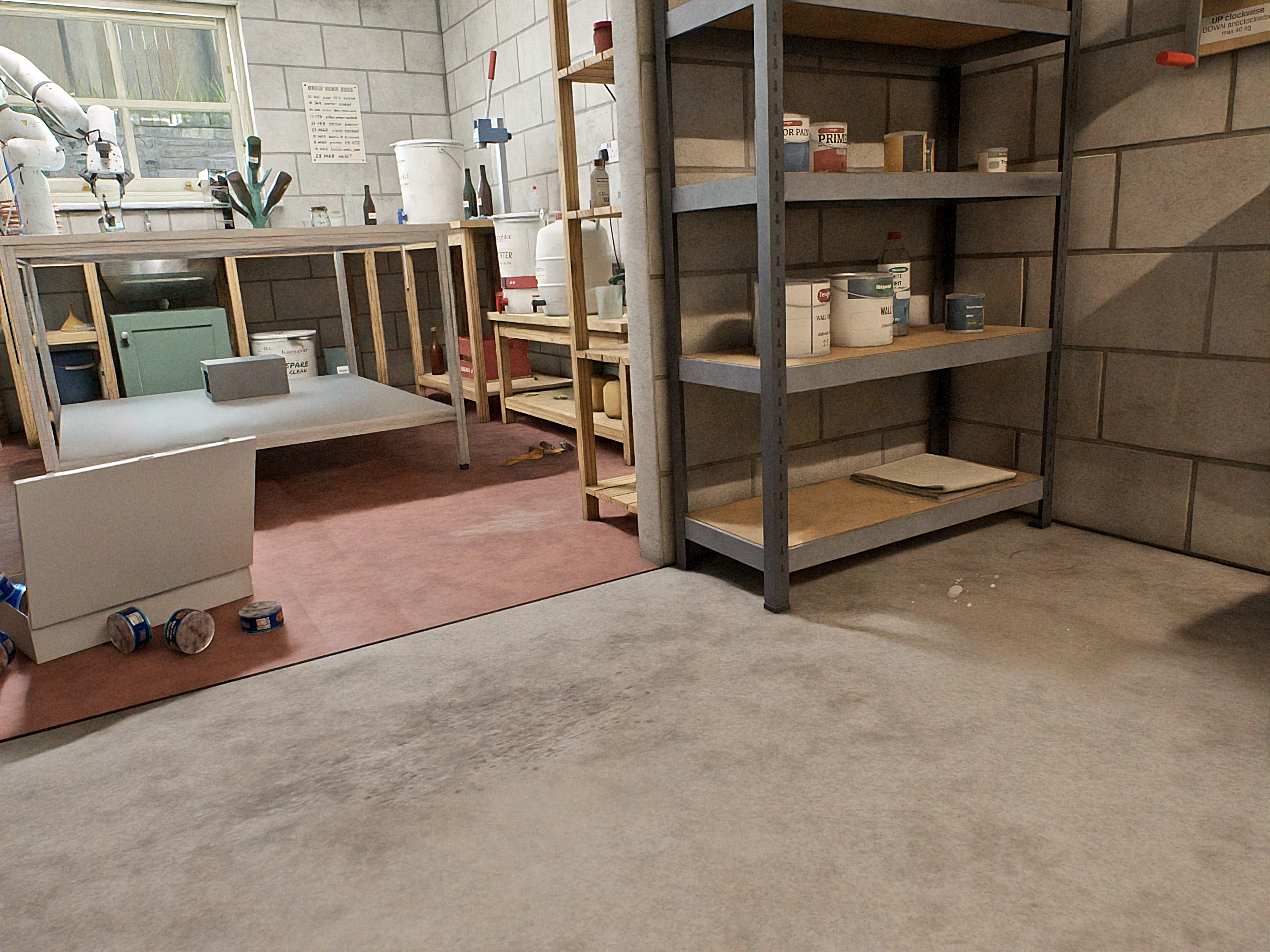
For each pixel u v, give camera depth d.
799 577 2.014
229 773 1.346
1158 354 2.010
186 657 1.758
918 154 1.907
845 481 2.295
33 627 1.726
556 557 2.228
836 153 1.892
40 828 1.234
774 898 1.030
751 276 2.113
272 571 2.234
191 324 4.330
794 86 2.078
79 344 4.562
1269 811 1.136
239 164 4.898
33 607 1.708
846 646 1.660
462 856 1.131
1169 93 1.896
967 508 2.088
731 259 2.071
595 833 1.162
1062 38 2.020
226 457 1.872
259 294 4.961
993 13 1.847
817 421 2.302
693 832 1.154
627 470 3.075
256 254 3.994
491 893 1.062
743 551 1.887
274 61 4.796
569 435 3.721
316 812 1.238
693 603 1.898
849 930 0.976
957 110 2.297
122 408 3.540
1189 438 1.979
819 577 2.008
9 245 2.399
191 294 4.540
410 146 4.320
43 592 1.710
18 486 1.588
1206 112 1.841
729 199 1.732
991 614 1.766
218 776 1.339
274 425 2.974
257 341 4.590
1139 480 2.092
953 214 2.360
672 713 1.452
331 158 5.027
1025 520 2.328
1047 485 2.232
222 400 3.598
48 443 2.530
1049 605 1.794
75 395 4.251
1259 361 1.838
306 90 4.899
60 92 2.828
